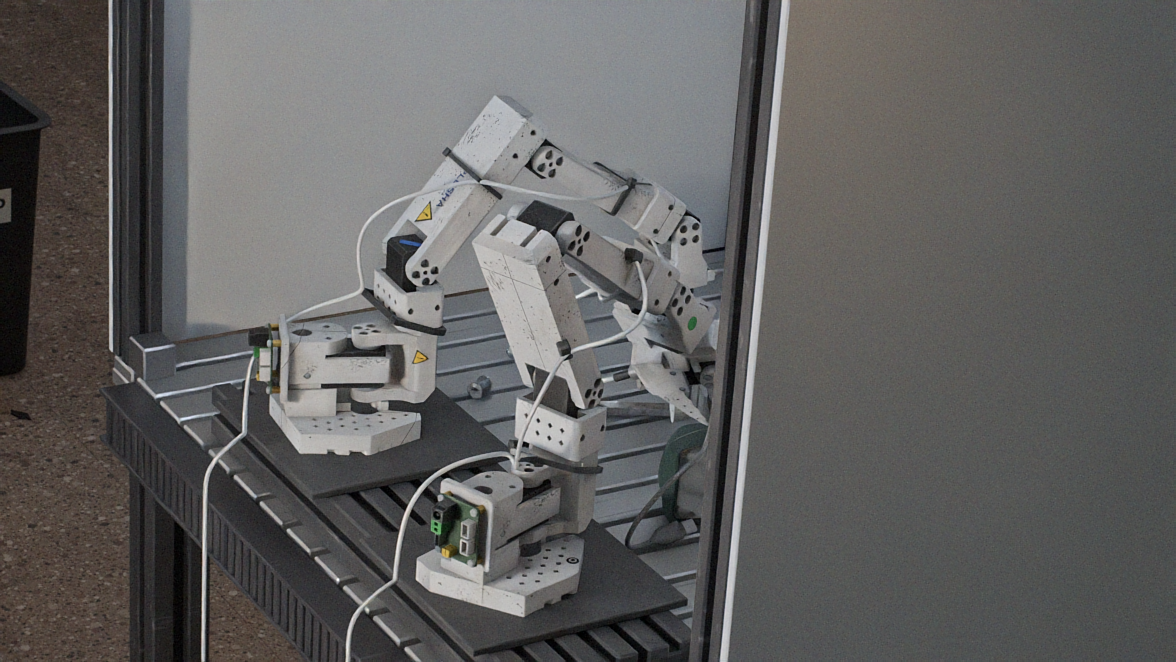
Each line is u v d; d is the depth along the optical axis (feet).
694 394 6.809
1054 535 5.543
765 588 5.210
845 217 4.970
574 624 6.210
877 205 4.997
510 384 7.617
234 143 7.583
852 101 4.880
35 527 12.442
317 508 6.816
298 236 7.792
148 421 7.311
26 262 13.542
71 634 11.665
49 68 17.612
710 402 6.853
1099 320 5.381
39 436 13.212
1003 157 5.103
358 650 6.373
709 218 8.482
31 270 13.607
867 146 4.935
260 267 7.769
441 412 7.091
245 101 7.552
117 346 7.598
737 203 4.957
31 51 17.867
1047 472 5.466
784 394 5.055
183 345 7.704
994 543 5.467
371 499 6.704
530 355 6.249
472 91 7.896
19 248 13.485
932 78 4.950
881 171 4.972
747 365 5.016
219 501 6.952
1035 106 5.095
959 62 4.967
